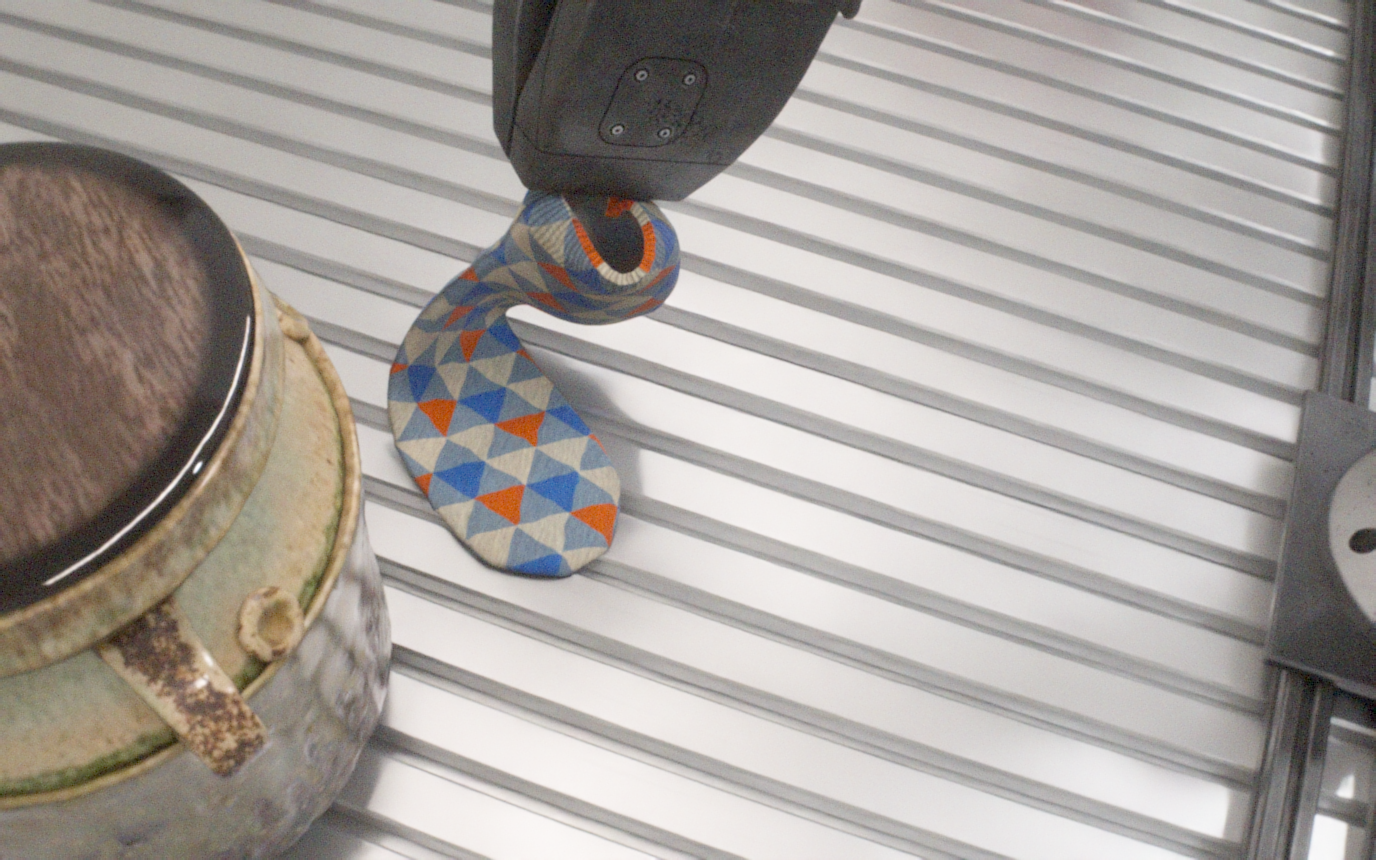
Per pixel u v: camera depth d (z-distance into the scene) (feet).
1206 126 2.431
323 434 1.422
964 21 2.567
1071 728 1.812
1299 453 1.931
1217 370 2.133
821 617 1.846
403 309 2.085
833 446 1.996
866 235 2.221
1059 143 2.368
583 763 1.714
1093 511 1.977
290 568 1.328
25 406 1.180
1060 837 1.693
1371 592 1.761
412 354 1.877
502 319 2.045
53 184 1.328
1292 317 2.187
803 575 1.879
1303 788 1.670
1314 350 2.173
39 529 1.116
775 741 1.746
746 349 2.087
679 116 1.521
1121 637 1.853
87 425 1.174
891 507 1.949
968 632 1.845
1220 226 2.322
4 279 1.257
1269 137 2.419
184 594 1.247
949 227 2.247
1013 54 2.489
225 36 2.402
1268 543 1.948
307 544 1.349
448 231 2.175
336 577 1.360
